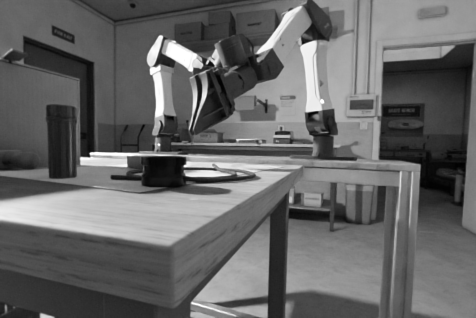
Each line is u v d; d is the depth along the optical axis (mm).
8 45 2895
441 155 6101
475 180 2783
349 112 3242
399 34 3097
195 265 123
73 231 123
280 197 347
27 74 449
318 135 823
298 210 3570
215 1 3671
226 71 778
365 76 3233
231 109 546
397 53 5890
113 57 4323
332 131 792
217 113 550
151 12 3998
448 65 6118
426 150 6133
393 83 6736
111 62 4288
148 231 122
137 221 138
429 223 3164
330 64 3348
